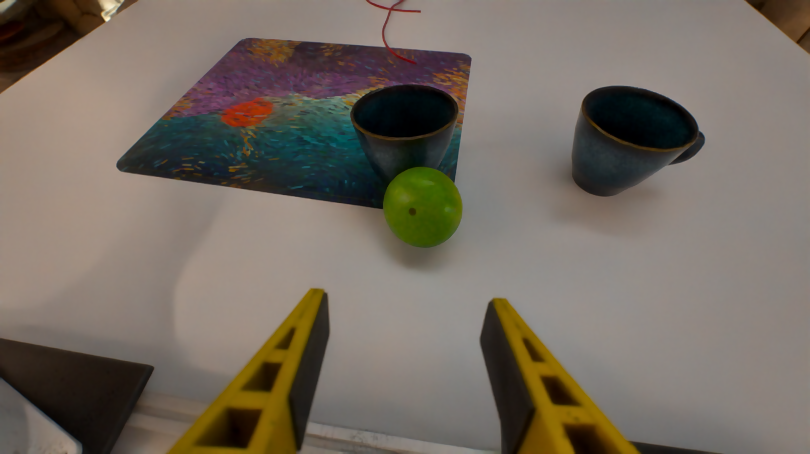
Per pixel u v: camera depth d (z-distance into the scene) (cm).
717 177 33.1
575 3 59.1
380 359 23.3
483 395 21.8
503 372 7.7
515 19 55.5
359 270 27.6
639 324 24.4
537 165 34.5
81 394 19.8
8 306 26.2
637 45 49.6
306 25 55.6
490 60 47.5
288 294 26.4
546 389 7.1
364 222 30.6
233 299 26.3
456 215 25.1
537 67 46.1
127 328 25.0
